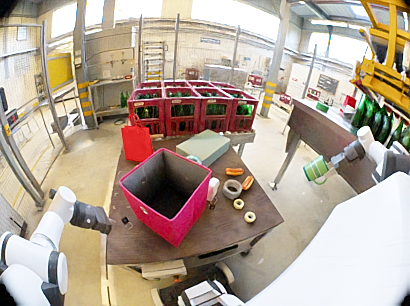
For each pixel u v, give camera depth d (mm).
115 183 787
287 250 1082
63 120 1827
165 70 5799
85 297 468
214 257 872
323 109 949
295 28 5858
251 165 2107
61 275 84
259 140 2753
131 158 972
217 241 602
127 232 564
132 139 898
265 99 3632
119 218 612
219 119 1344
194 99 1161
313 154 2593
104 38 1838
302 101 1054
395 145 164
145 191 648
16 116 608
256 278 882
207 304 332
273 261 1003
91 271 683
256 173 1974
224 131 1440
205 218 700
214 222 686
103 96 2475
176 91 1423
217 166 1039
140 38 2086
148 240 558
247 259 1031
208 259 856
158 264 497
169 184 808
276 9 2144
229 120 1399
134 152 946
